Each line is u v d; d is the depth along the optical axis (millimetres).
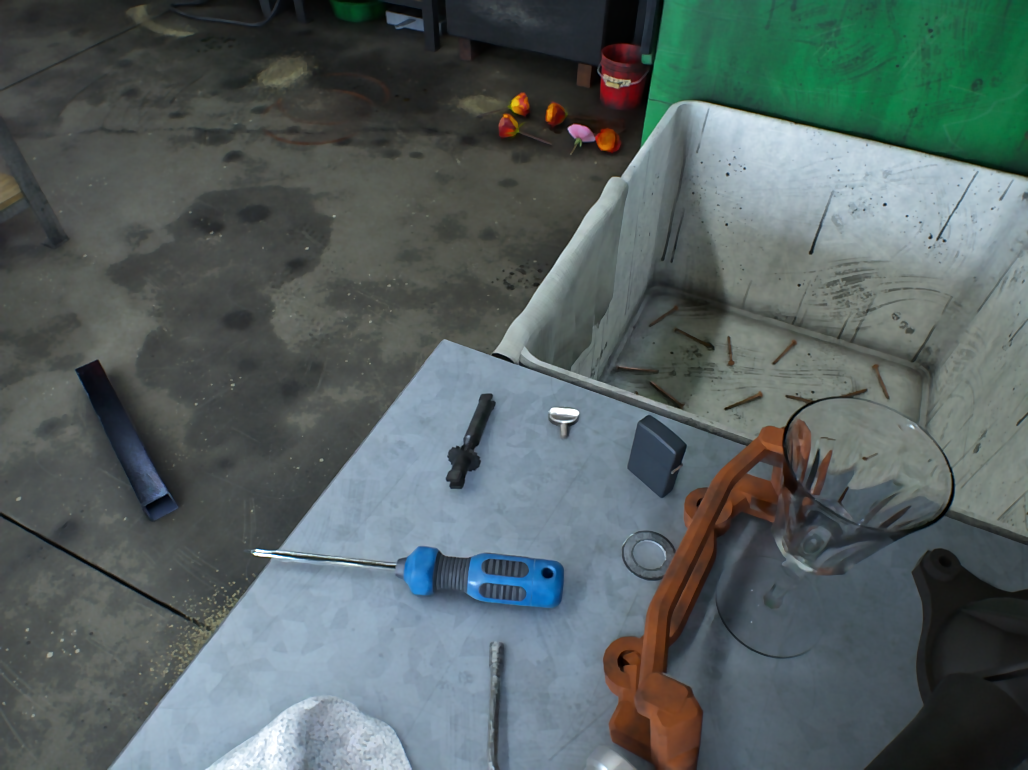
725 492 414
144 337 1868
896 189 899
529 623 435
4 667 1280
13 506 1511
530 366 607
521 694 406
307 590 446
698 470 516
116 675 1277
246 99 2782
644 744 366
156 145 2534
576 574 458
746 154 955
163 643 1319
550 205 2320
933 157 858
